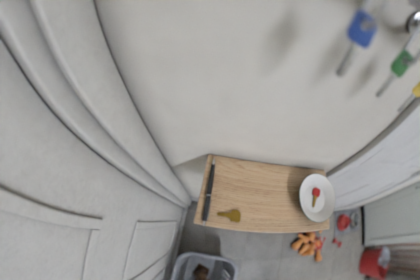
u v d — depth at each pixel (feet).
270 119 0.615
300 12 0.247
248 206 0.803
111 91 0.501
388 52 0.170
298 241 2.664
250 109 0.594
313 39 0.294
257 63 0.416
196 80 0.526
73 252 0.351
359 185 1.242
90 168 0.571
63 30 0.206
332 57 0.310
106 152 0.590
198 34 0.375
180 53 0.440
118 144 0.678
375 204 2.182
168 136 0.938
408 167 0.575
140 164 0.877
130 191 0.971
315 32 0.275
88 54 0.336
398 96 0.242
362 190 1.357
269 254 2.674
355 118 0.454
